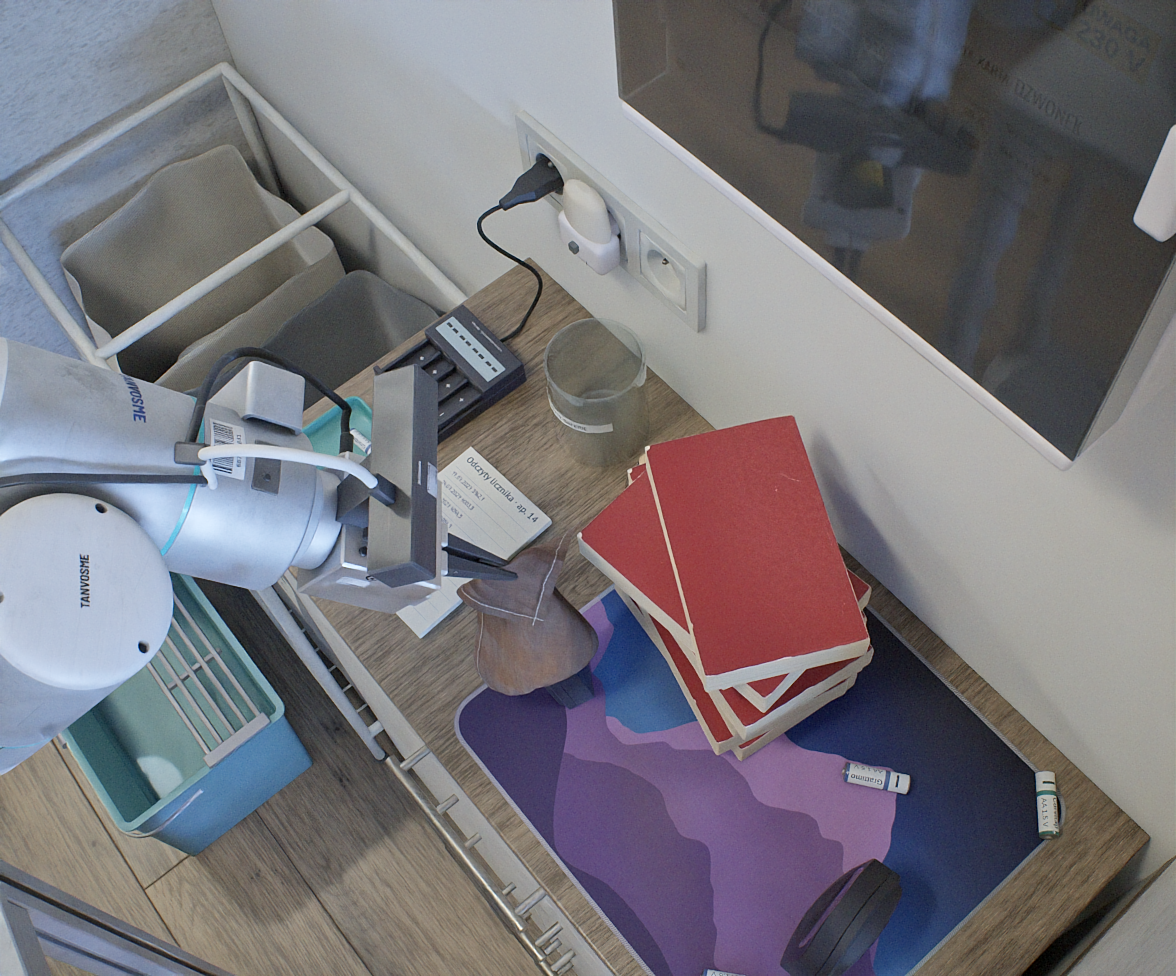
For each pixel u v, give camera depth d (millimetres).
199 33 1593
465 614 1024
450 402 1113
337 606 1034
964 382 556
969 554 869
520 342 1158
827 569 823
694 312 970
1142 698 796
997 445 760
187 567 682
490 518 1059
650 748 955
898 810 918
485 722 974
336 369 1676
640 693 978
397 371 715
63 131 1552
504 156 1109
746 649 799
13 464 598
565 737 964
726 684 810
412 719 981
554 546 852
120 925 1129
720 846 914
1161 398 614
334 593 760
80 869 1795
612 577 883
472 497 1070
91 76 1527
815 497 850
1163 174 375
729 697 864
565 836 925
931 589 950
